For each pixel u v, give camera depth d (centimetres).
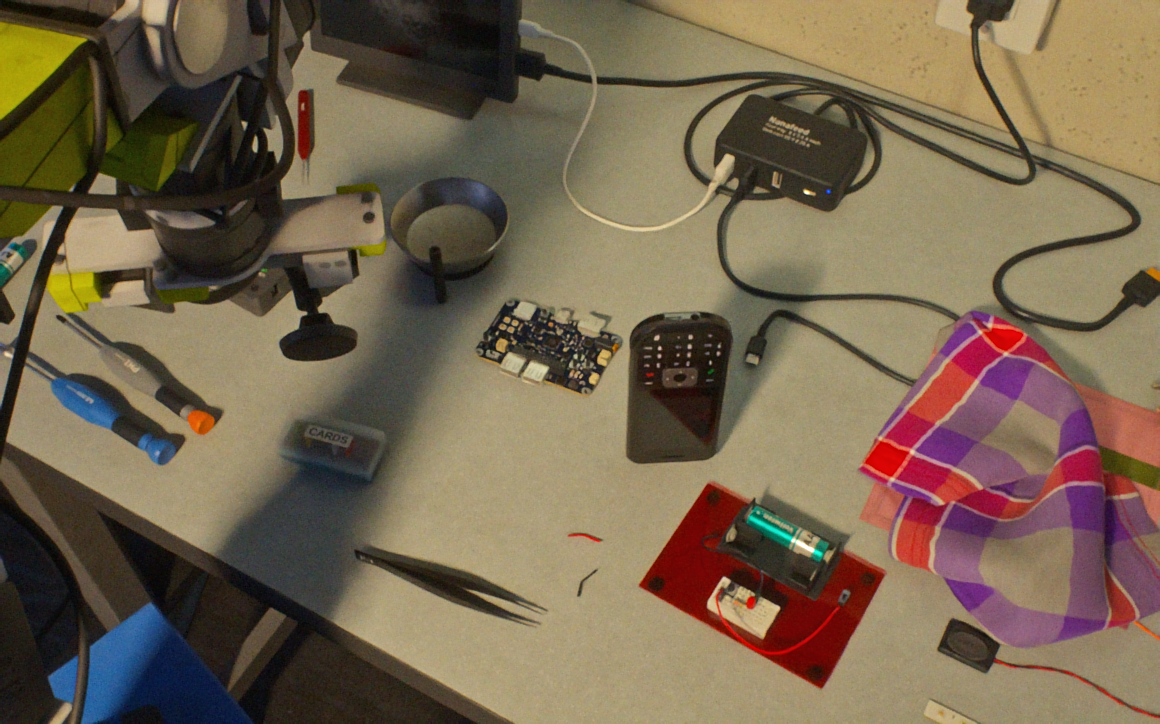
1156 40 86.0
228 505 77.4
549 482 78.3
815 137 92.4
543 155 95.7
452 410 81.6
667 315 68.6
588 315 85.1
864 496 77.6
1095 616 69.9
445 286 86.0
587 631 72.3
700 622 72.6
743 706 69.5
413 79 99.8
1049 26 89.2
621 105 99.0
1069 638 70.4
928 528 74.1
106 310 86.7
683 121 97.9
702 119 98.0
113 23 43.6
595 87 93.9
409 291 87.6
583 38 104.0
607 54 102.7
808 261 89.1
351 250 66.0
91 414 79.7
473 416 81.3
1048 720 69.0
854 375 83.1
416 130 97.4
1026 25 85.1
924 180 93.9
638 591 73.8
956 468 76.3
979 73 82.2
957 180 93.9
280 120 48.2
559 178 94.2
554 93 99.9
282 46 53.1
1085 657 71.2
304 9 57.0
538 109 98.8
